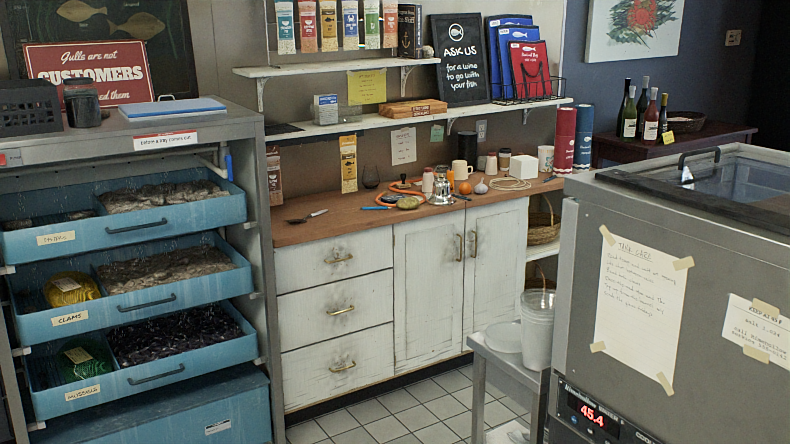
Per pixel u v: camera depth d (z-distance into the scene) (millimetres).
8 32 2385
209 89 2863
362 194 3223
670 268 1315
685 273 1288
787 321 1138
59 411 2386
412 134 3439
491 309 3414
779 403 1177
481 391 1959
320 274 2848
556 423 1682
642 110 3935
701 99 4546
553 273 4021
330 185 3279
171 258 2820
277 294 2768
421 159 3512
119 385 2472
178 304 2504
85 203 2681
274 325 2691
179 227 2429
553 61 3794
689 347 1311
